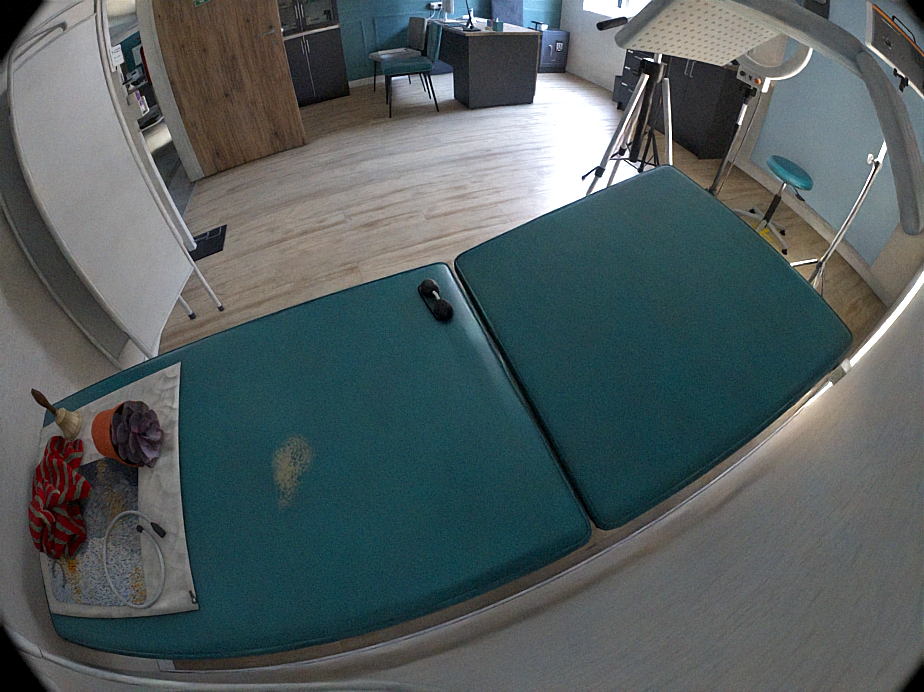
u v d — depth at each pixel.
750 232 0.675
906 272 1.451
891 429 0.150
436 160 2.460
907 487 0.077
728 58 0.486
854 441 0.216
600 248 0.743
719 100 2.234
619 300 0.671
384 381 0.637
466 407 0.610
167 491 0.490
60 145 0.525
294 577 0.438
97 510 0.438
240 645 0.367
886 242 1.528
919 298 0.452
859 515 0.104
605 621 0.243
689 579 0.226
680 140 2.830
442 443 0.571
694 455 0.503
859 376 0.533
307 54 3.026
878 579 0.051
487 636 0.425
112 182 0.827
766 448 0.877
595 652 0.179
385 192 2.202
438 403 0.614
